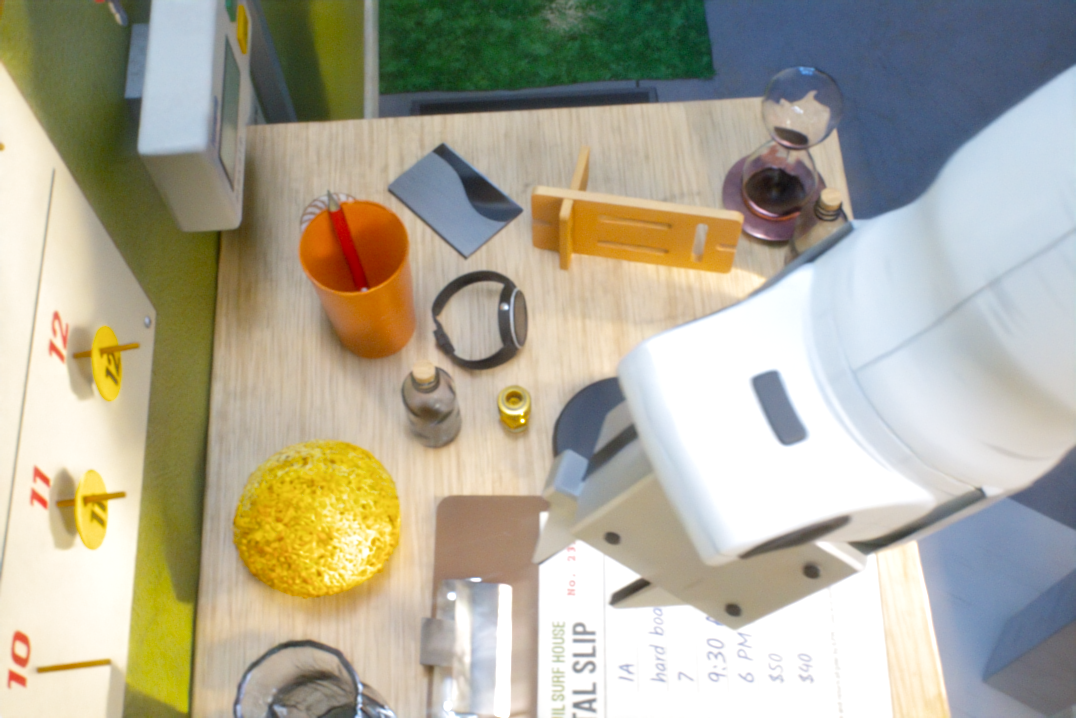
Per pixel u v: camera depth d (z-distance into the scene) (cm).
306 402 94.9
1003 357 30.5
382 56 222.1
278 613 87.9
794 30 224.4
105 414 68.0
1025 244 29.2
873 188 209.8
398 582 88.8
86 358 65.6
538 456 92.9
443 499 91.1
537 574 88.7
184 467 88.0
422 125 105.9
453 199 101.9
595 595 87.8
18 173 58.1
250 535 82.4
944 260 31.2
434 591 88.2
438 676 85.5
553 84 219.4
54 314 61.5
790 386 34.4
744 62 221.4
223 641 87.1
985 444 32.9
